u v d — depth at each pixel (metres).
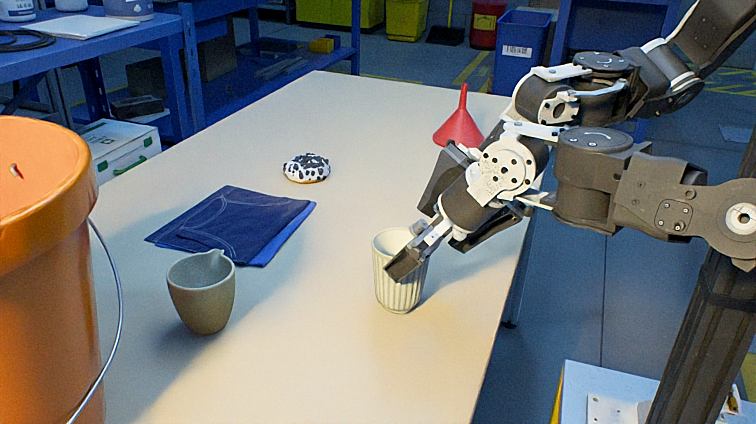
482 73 4.477
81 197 0.426
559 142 0.519
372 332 0.703
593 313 1.915
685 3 4.854
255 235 0.872
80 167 0.434
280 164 1.121
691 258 2.238
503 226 0.665
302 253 0.850
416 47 5.153
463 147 0.739
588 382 0.983
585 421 0.909
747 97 4.184
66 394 0.474
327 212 0.961
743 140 3.392
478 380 0.640
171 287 0.642
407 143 1.241
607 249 2.274
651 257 2.235
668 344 1.796
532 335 1.808
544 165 0.582
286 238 0.874
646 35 3.013
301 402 0.603
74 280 0.451
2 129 0.522
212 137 1.228
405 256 0.650
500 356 1.720
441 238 0.626
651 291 2.039
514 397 1.580
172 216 0.930
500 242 0.899
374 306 0.748
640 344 1.791
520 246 0.891
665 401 0.780
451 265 0.837
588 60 0.689
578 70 0.670
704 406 0.743
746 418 0.927
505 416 1.521
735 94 4.240
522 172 0.554
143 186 1.018
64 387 0.469
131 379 0.622
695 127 3.572
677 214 0.446
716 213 0.428
